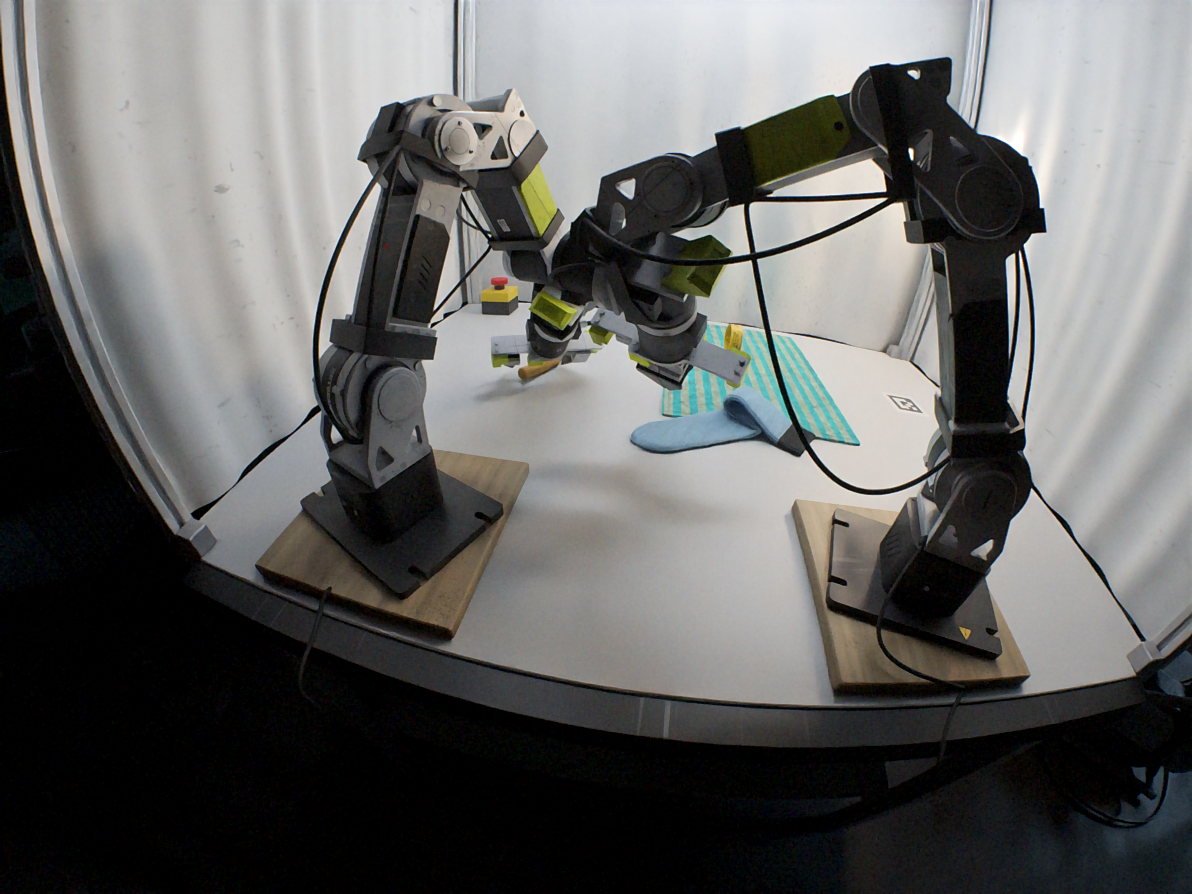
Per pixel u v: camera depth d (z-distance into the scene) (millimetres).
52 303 160
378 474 303
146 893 371
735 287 907
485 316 917
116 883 348
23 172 102
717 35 594
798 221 785
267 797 686
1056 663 239
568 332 504
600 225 278
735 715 253
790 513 420
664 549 378
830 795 617
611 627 310
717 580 349
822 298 886
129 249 232
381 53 472
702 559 369
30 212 119
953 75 503
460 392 611
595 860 691
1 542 1020
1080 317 372
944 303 210
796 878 623
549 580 345
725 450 512
